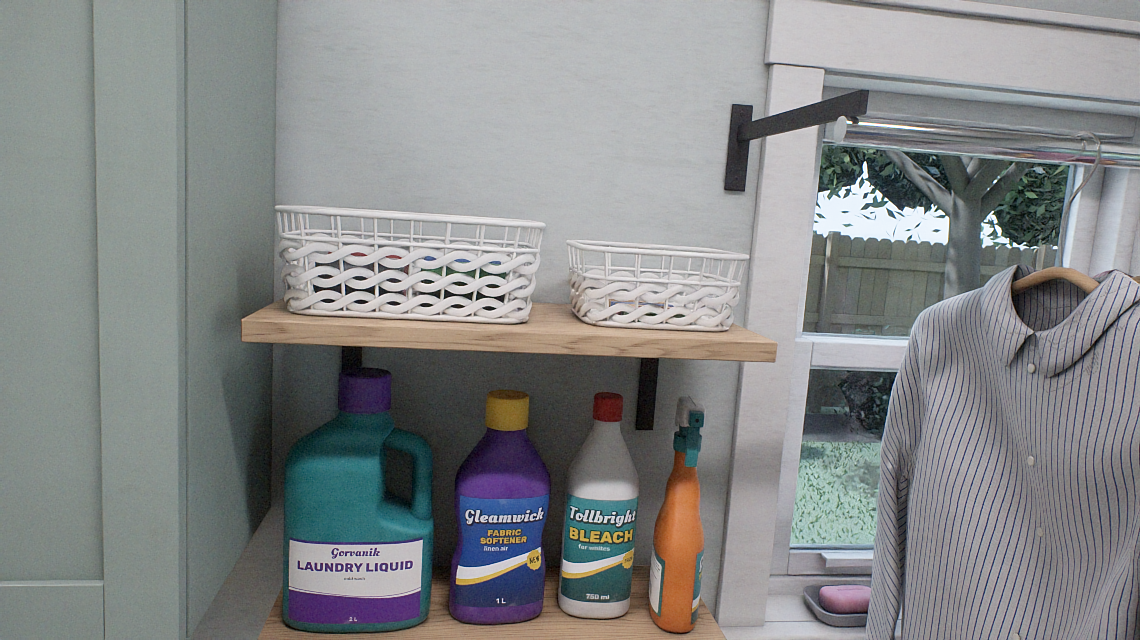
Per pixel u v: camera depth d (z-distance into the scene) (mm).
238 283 778
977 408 883
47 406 619
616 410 887
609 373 1011
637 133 970
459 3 916
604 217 979
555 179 963
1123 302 671
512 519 861
